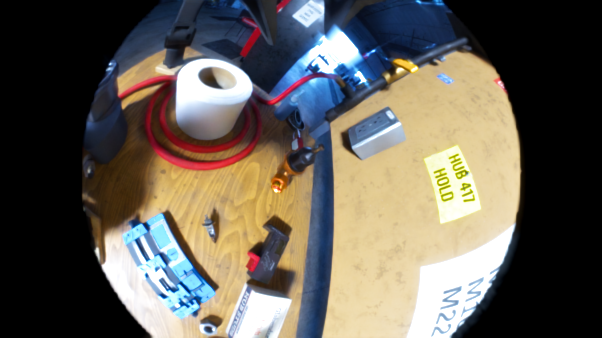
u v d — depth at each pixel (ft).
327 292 3.963
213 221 0.578
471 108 0.220
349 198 0.802
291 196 1.070
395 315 0.225
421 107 0.569
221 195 0.684
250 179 0.866
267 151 1.062
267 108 1.257
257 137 0.974
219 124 0.646
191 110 0.463
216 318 0.302
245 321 0.316
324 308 3.470
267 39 0.204
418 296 0.213
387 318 0.239
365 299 0.388
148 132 0.372
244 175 0.843
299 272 0.825
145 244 0.234
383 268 0.430
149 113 0.376
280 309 0.464
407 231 0.435
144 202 0.320
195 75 0.416
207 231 0.522
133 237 0.183
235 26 6.708
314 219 5.103
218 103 0.498
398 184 0.577
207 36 3.909
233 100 0.566
